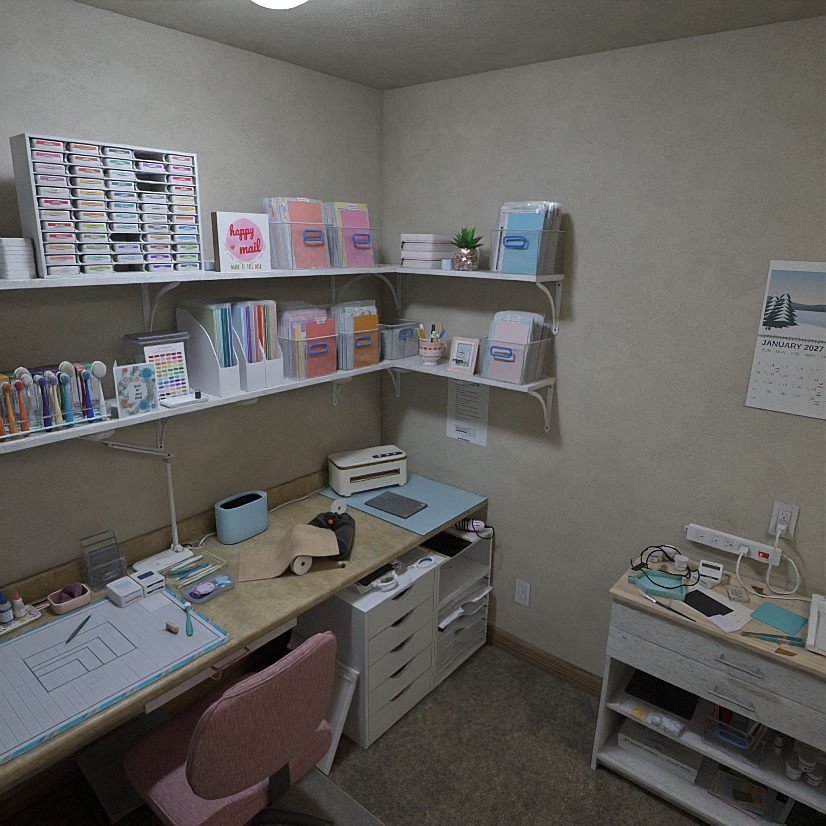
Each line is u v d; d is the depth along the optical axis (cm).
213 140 198.1
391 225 265.2
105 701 141.1
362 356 236.7
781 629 169.7
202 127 194.2
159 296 184.2
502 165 225.0
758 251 177.3
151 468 203.7
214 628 169.3
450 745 219.4
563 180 211.2
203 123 194.2
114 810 183.5
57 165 141.7
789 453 183.0
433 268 232.1
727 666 169.9
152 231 163.0
